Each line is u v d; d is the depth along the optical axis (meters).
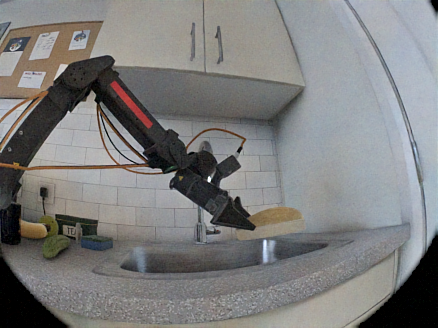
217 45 0.782
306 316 0.236
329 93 0.699
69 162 0.764
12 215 0.264
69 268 0.238
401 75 0.398
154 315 0.177
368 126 0.520
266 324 0.224
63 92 0.338
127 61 0.666
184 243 0.728
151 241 0.730
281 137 1.016
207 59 0.743
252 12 0.931
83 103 0.886
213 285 0.249
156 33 0.742
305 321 0.232
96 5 1.150
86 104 0.889
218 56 0.761
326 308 0.246
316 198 0.721
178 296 0.204
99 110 0.444
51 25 0.994
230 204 0.388
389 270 0.296
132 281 0.246
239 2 0.944
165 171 0.490
